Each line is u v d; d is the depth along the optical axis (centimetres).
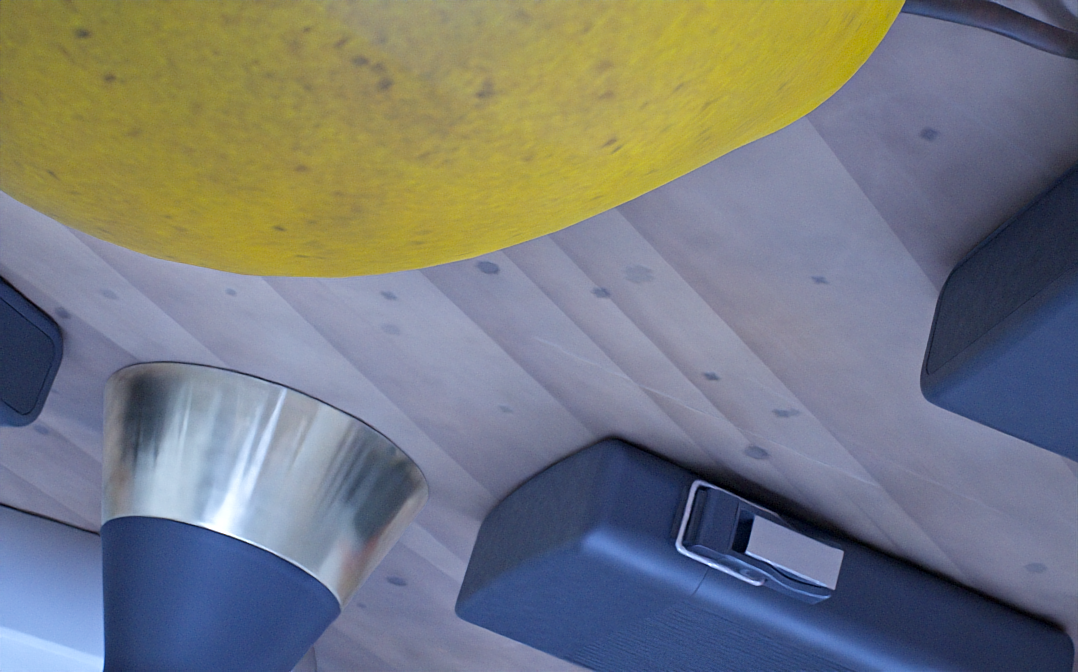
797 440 26.5
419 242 11.5
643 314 24.8
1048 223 19.6
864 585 28.2
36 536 37.6
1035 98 19.0
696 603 27.7
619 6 10.2
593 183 11.4
